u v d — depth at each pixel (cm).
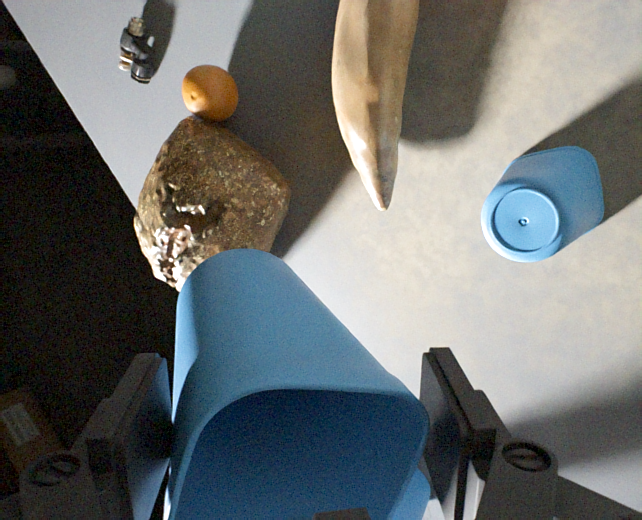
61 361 220.2
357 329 49.8
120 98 58.2
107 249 184.8
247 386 11.7
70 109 175.8
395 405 15.2
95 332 201.8
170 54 53.0
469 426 11.4
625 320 37.7
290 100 47.2
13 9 63.7
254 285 17.2
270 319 15.0
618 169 35.5
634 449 39.6
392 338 48.1
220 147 46.6
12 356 241.3
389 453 15.3
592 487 42.0
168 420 14.7
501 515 9.2
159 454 13.8
